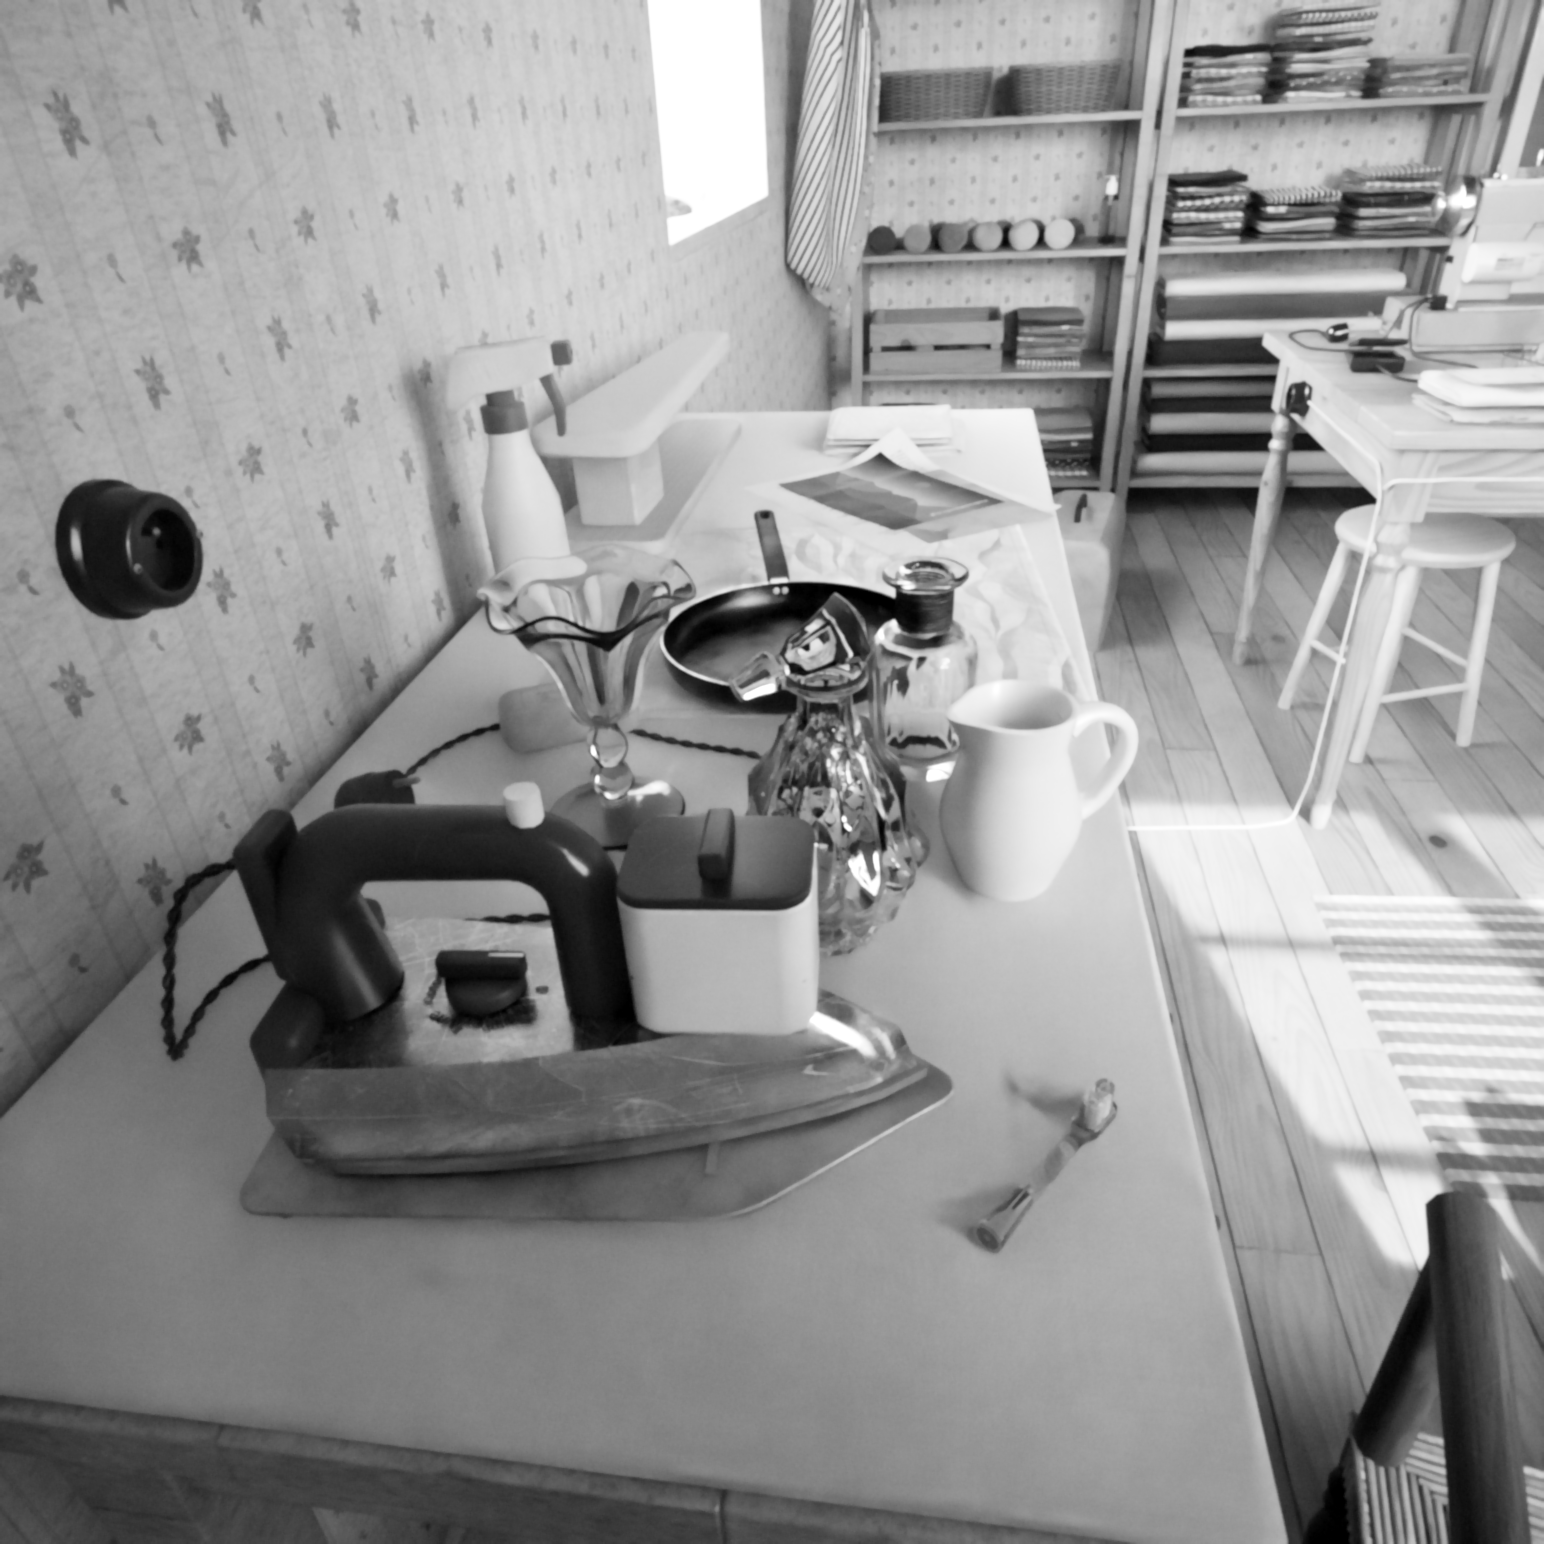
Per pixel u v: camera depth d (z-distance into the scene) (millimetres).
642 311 1531
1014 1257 401
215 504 652
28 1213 437
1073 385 3845
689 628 864
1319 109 3018
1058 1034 495
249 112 670
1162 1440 345
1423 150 3350
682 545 1070
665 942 388
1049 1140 445
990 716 571
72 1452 387
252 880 401
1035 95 3130
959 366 3521
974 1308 385
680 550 1058
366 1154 419
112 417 569
